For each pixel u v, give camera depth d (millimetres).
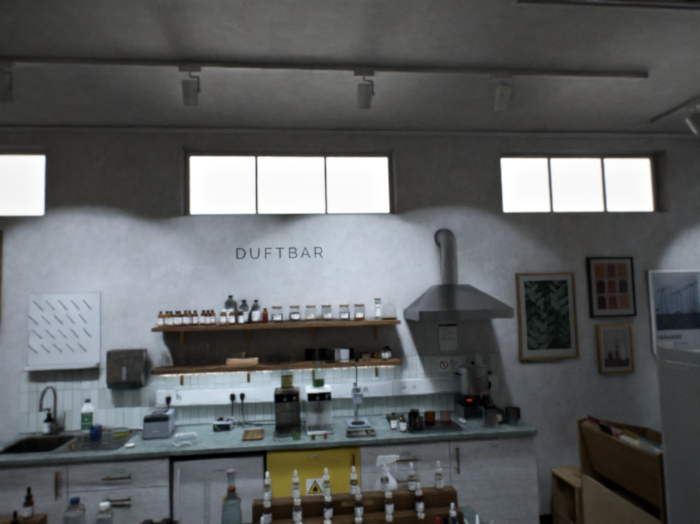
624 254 4034
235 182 3891
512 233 3943
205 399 3522
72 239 3577
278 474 3031
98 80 2904
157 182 3673
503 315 3408
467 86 3121
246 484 3011
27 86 2959
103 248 3595
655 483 2598
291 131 3800
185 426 3511
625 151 4164
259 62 2733
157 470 2957
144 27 2355
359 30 2431
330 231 3786
